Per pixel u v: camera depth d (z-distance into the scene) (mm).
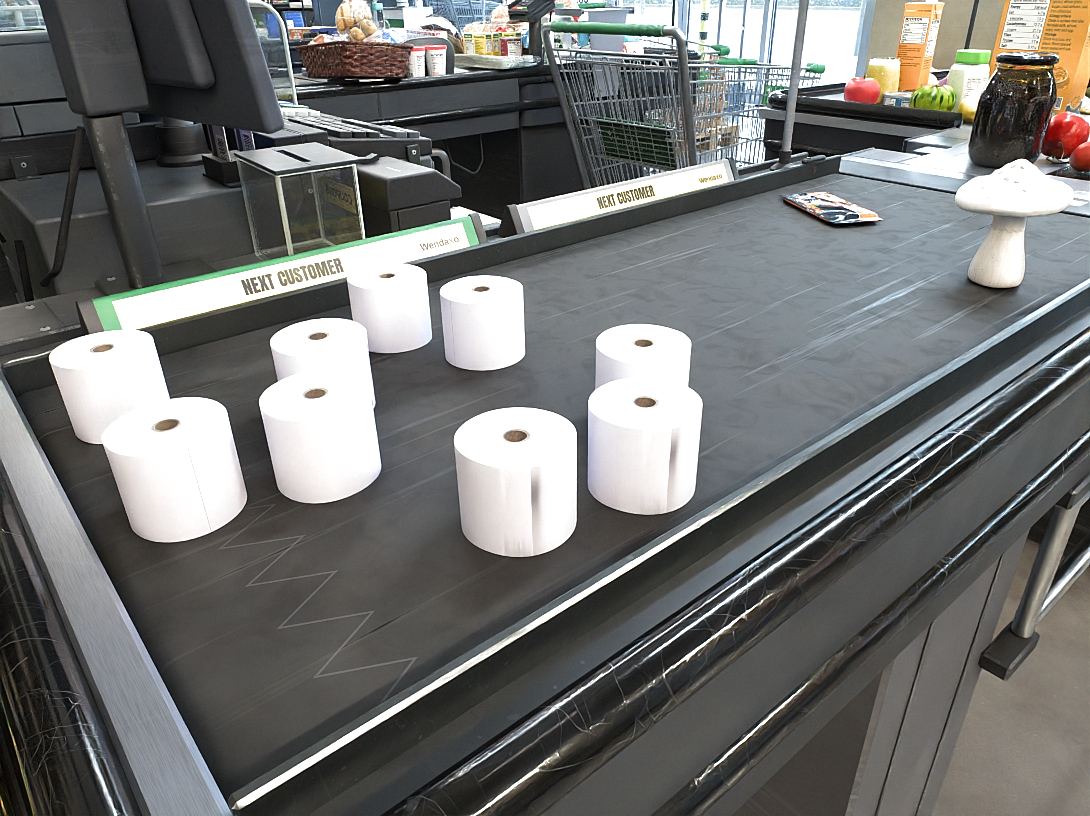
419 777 308
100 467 508
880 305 736
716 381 603
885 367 620
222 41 678
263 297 719
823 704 498
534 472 399
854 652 467
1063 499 751
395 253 798
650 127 2396
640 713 313
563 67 2504
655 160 2484
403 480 490
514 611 387
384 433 541
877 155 1344
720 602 355
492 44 2719
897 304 737
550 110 2657
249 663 360
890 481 437
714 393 586
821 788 775
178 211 843
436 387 601
